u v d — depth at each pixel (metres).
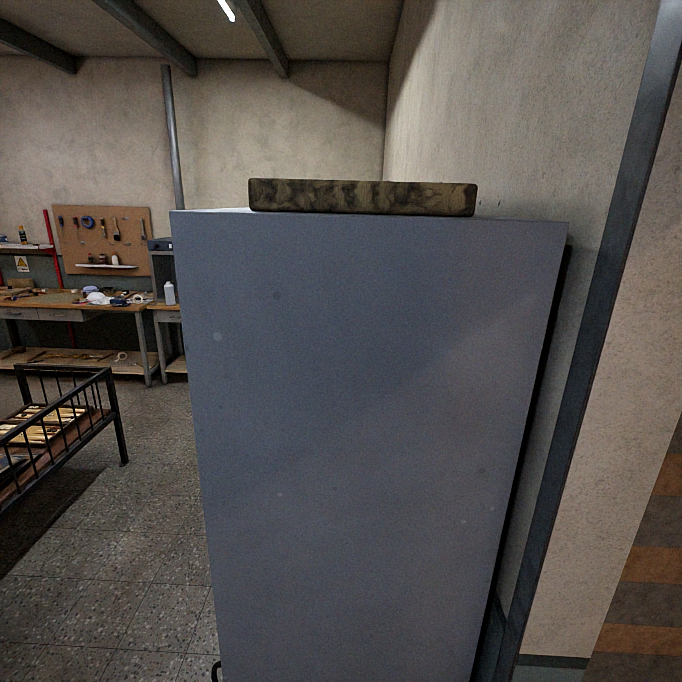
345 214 0.460
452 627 0.627
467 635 0.632
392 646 0.648
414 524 0.559
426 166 1.410
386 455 0.521
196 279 0.451
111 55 3.426
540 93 0.546
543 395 0.505
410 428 0.506
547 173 0.517
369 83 3.448
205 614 1.778
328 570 0.596
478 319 0.453
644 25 0.350
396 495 0.543
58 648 1.628
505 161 0.664
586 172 0.430
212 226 0.430
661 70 0.323
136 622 1.736
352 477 0.536
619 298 0.373
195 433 0.522
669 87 0.315
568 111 0.471
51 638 1.664
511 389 0.481
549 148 0.514
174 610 1.791
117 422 2.647
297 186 0.482
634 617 0.514
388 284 0.443
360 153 3.641
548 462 0.479
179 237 0.435
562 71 0.489
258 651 0.666
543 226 0.416
